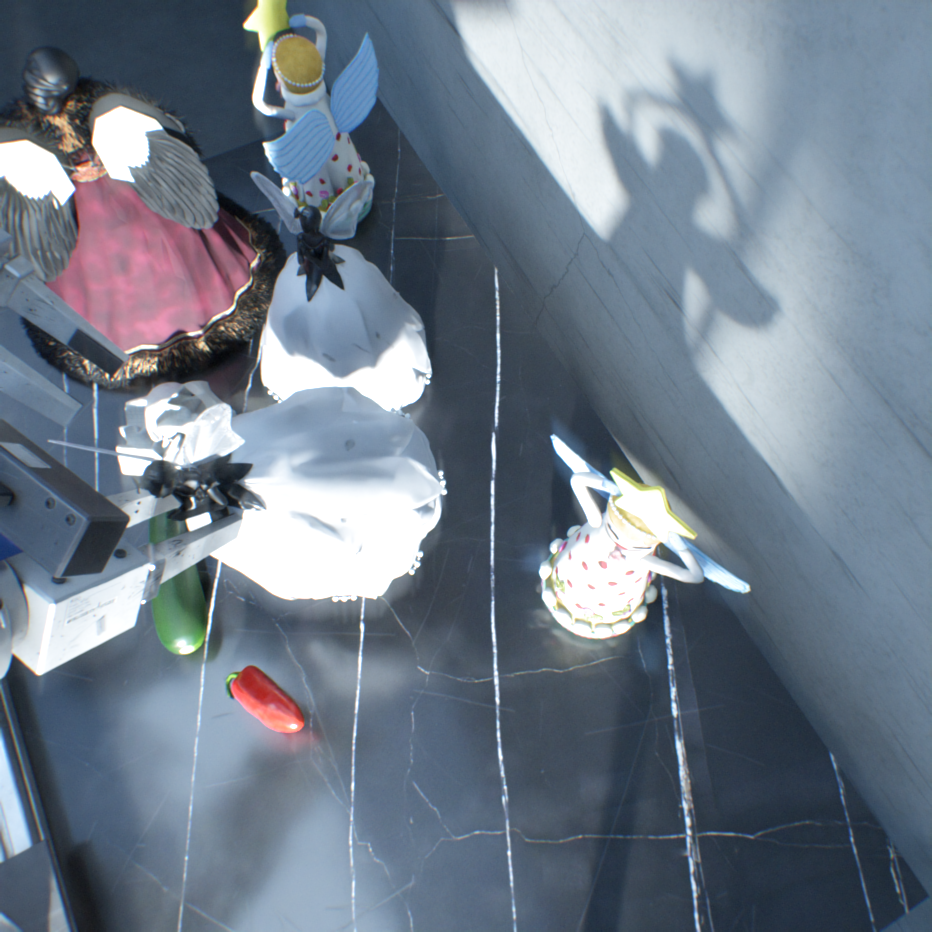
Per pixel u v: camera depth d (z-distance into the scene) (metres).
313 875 0.710
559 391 0.927
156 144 0.750
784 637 1.091
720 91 0.750
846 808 0.736
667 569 0.644
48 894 0.662
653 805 0.736
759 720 0.769
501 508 0.863
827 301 0.735
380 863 0.714
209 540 0.477
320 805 0.735
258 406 0.916
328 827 0.727
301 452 0.526
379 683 0.782
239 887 0.705
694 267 0.915
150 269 0.856
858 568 0.865
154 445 0.867
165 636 0.756
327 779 0.744
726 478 1.055
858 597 0.888
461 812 0.733
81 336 0.477
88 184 0.794
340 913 0.697
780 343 0.826
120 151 0.753
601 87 0.938
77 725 0.764
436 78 1.431
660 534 0.587
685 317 0.980
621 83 0.896
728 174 0.790
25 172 0.727
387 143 1.096
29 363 0.940
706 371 0.987
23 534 0.327
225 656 0.793
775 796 0.740
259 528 0.514
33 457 0.342
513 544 0.845
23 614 0.371
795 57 0.650
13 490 0.329
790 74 0.662
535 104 1.114
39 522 0.325
